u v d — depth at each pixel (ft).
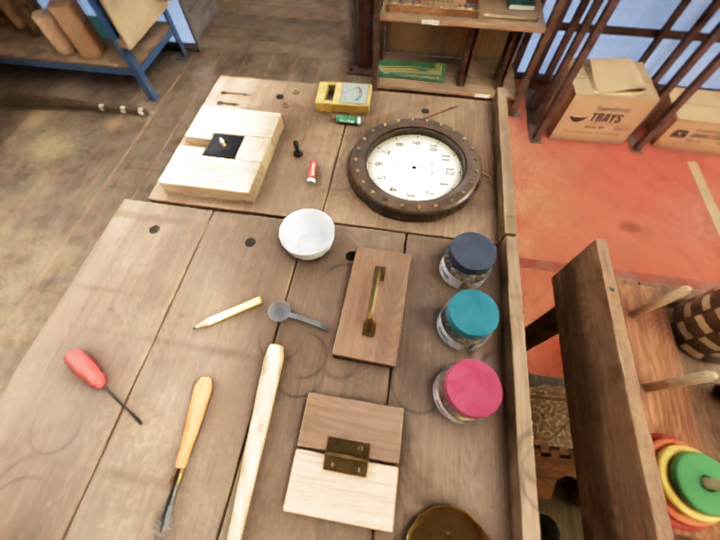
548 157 5.617
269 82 2.384
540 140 5.794
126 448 1.292
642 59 5.776
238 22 7.720
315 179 1.943
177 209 1.845
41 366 1.443
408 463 1.262
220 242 1.740
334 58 7.014
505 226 1.660
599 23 4.182
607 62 5.231
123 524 1.179
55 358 1.459
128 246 1.732
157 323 1.532
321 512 1.160
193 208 1.849
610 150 5.686
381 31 5.999
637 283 1.793
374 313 1.497
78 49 5.823
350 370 1.427
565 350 1.660
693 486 1.162
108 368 1.437
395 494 1.185
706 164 5.519
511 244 1.608
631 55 5.902
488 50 6.121
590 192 5.251
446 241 1.734
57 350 1.475
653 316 1.649
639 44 5.739
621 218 5.008
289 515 1.188
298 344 1.481
